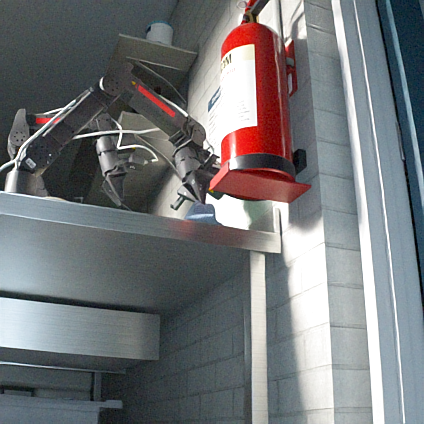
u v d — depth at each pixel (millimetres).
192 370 1569
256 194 1113
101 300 1629
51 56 2837
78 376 2746
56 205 1011
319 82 1158
